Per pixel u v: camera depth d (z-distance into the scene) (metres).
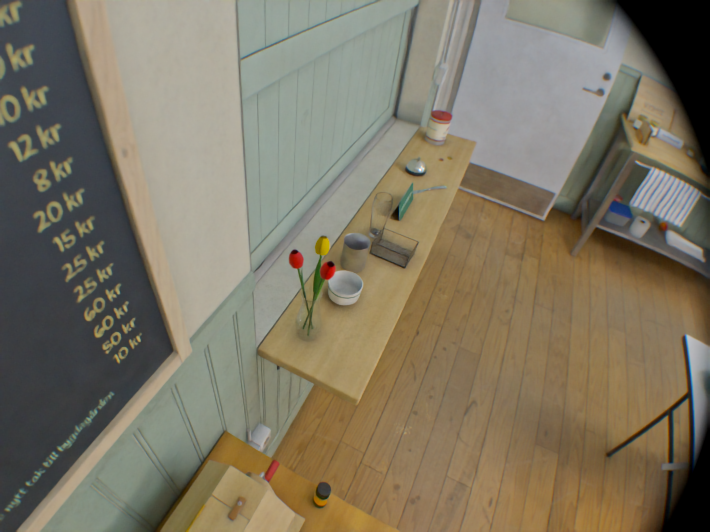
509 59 2.321
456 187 1.476
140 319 0.504
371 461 1.668
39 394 0.396
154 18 0.353
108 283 0.429
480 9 2.232
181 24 0.385
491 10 2.200
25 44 0.252
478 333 2.131
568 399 1.850
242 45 0.679
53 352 0.393
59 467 0.465
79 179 0.344
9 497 0.402
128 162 0.374
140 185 0.401
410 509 1.533
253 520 0.638
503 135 2.643
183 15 0.382
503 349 2.059
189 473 0.898
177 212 0.506
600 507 1.491
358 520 0.856
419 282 2.390
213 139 0.513
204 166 0.519
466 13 2.318
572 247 2.643
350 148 1.508
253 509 0.646
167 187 0.471
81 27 0.276
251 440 1.239
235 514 0.633
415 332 2.135
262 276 1.144
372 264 1.182
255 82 0.754
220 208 0.593
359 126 1.514
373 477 1.623
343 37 1.018
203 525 0.627
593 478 1.580
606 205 2.260
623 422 1.752
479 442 1.717
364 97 1.435
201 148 0.499
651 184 2.022
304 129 1.092
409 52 1.649
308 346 0.980
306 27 0.841
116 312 0.458
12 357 0.349
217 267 0.653
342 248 1.230
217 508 0.646
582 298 2.313
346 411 1.824
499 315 2.218
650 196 2.061
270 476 0.840
